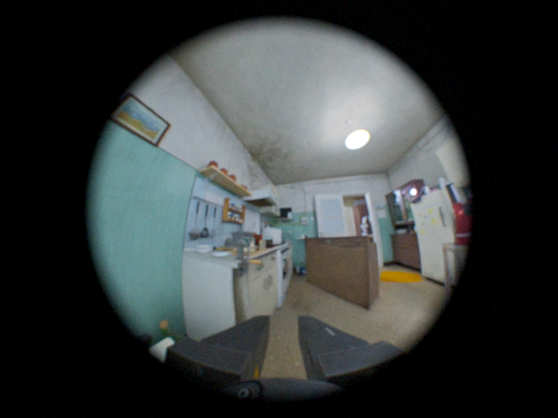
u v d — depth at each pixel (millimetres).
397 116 904
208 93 801
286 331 720
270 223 2582
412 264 1269
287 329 744
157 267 468
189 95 655
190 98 673
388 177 2255
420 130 954
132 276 322
